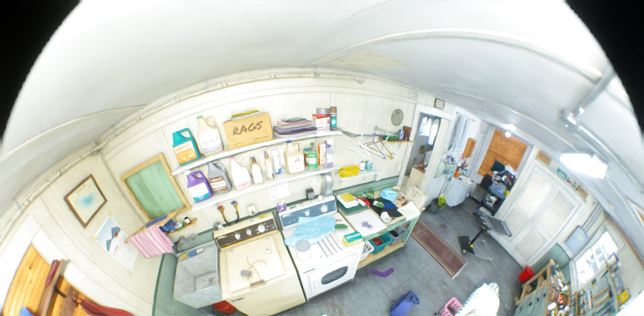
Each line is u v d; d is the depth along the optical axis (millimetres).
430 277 2128
